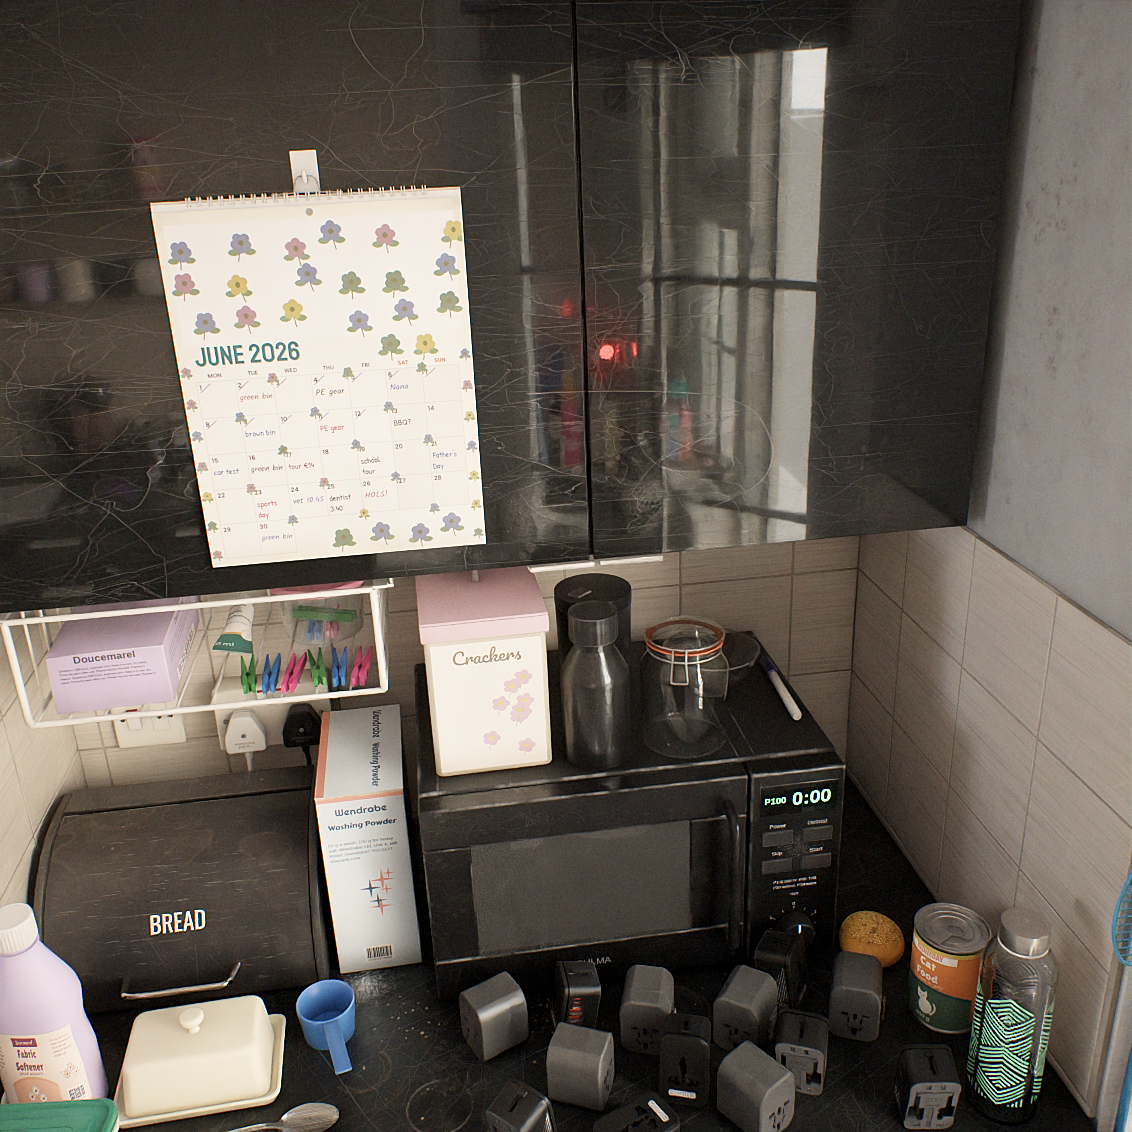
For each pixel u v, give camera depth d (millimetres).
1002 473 1099
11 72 870
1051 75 957
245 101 900
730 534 1102
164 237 921
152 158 906
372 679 1442
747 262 1004
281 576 1055
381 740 1273
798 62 946
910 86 966
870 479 1101
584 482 1061
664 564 1438
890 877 1371
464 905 1148
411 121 922
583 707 1125
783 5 928
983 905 1207
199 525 1025
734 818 1120
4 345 944
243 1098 1090
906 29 948
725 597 1468
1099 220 908
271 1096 1083
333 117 913
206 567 1041
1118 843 948
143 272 937
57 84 877
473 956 1174
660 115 947
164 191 916
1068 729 1009
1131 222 869
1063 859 1037
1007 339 1067
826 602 1492
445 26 899
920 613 1298
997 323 1082
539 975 1196
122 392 972
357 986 1236
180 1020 1091
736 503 1091
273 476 1009
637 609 1457
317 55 894
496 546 1073
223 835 1256
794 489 1094
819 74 952
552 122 937
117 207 916
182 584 1044
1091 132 908
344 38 892
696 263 998
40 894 1204
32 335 944
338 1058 1091
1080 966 1024
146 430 987
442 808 1105
